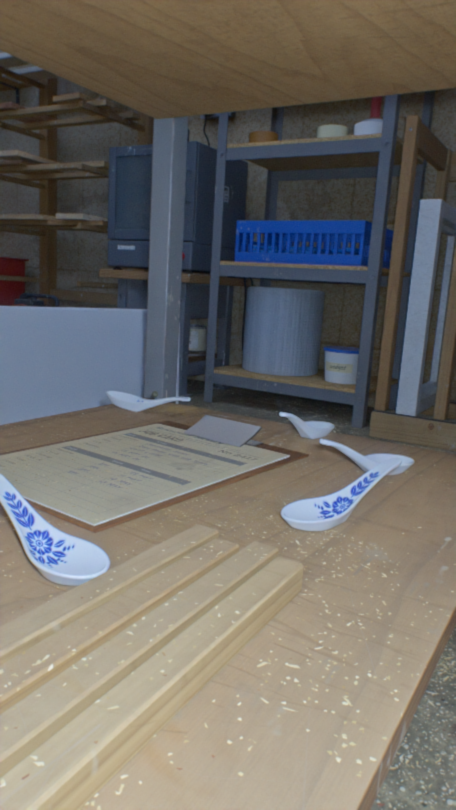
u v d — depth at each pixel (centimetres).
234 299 257.7
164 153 95.8
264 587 36.2
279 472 66.1
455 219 184.1
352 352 201.2
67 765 22.2
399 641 35.1
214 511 53.4
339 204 229.6
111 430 79.9
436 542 49.8
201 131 255.6
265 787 24.3
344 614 37.7
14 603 36.6
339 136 186.6
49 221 256.6
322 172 230.7
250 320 218.7
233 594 35.1
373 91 76.6
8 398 151.5
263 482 62.3
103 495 54.5
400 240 173.8
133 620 32.6
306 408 222.1
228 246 235.0
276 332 212.7
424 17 56.0
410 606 39.2
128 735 24.7
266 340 214.2
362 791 24.5
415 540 49.9
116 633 31.5
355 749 26.6
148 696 26.1
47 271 302.5
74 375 165.0
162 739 26.5
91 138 285.6
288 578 37.7
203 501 55.7
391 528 52.1
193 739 26.6
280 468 67.6
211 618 32.5
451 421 173.3
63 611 32.3
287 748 26.4
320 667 32.2
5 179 276.8
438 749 57.9
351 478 65.6
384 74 70.6
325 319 238.1
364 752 26.5
